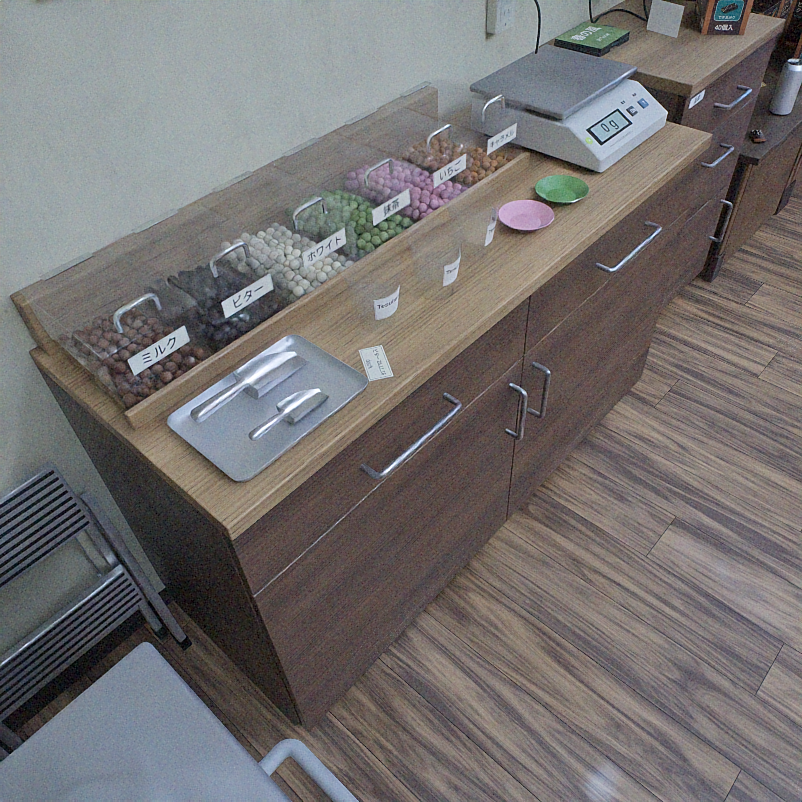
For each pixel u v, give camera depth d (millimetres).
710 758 1374
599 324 1520
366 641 1368
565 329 1385
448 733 1430
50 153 982
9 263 1010
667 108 1595
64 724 692
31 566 1223
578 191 1321
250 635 1173
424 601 1510
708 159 1854
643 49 1678
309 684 1260
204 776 652
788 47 2608
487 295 1131
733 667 1494
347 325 1096
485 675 1509
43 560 1316
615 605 1605
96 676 1550
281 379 988
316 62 1251
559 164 1415
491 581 1663
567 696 1470
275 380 978
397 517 1209
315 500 980
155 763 662
